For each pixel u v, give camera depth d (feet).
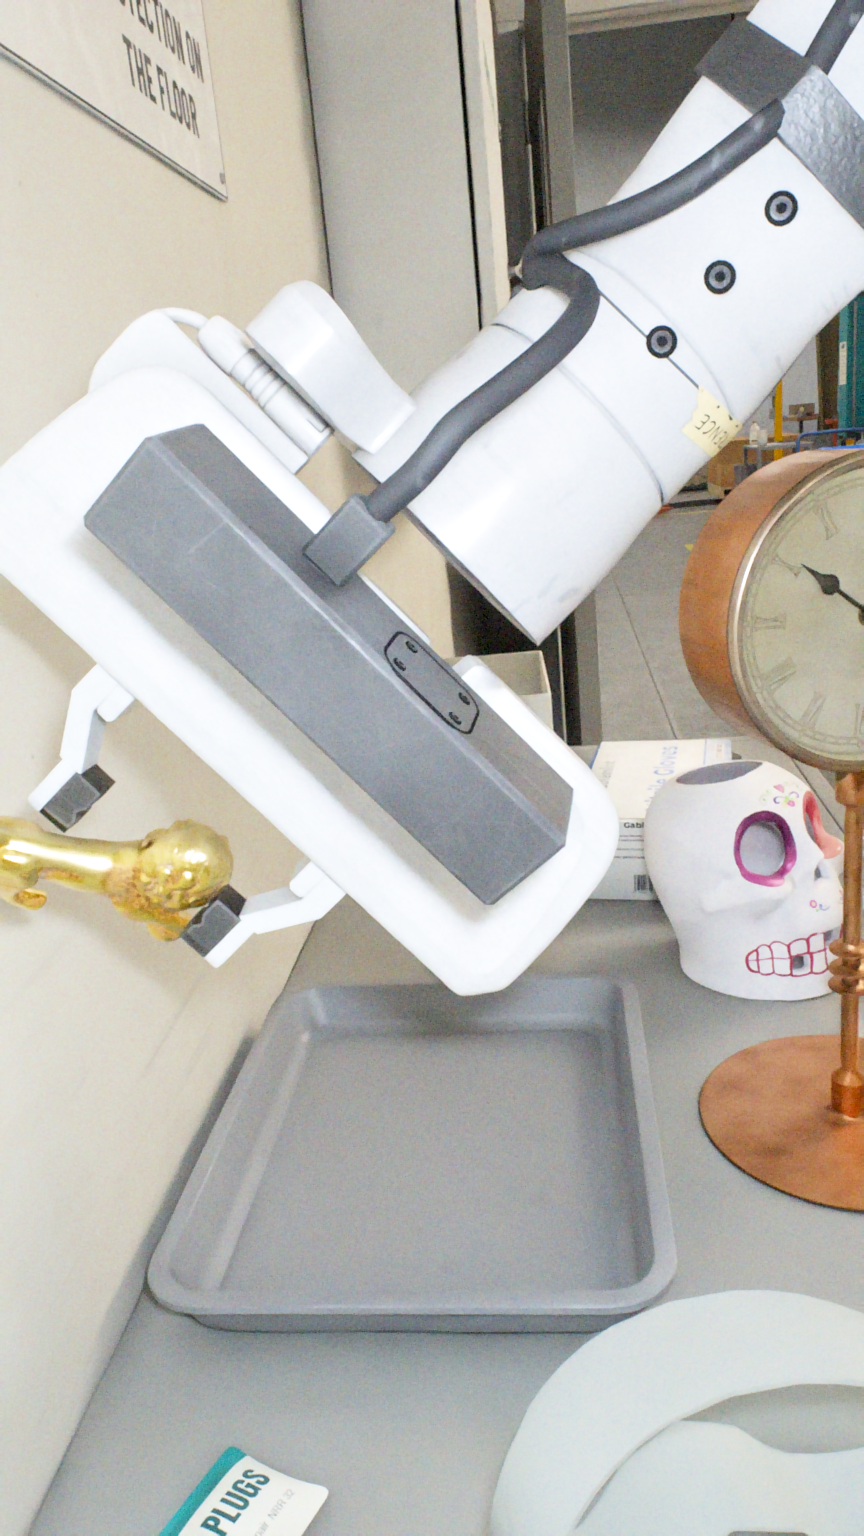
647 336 0.894
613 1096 1.957
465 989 1.051
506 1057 2.120
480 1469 1.299
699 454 0.967
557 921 1.028
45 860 1.014
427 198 3.436
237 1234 1.709
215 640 0.783
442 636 6.200
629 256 0.900
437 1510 1.255
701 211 0.883
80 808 1.035
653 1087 1.999
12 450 1.401
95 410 0.943
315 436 0.991
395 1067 2.122
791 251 0.879
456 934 1.038
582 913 2.726
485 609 9.700
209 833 1.039
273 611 0.767
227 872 1.042
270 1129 1.955
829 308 0.911
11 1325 1.277
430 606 5.721
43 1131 1.378
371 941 2.683
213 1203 1.707
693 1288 1.536
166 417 0.945
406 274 3.507
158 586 0.775
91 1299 1.481
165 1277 1.511
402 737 0.786
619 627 21.497
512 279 8.885
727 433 0.972
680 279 0.888
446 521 0.909
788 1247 1.593
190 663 0.984
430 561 5.837
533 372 0.760
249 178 2.629
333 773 1.007
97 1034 1.546
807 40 0.843
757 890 2.176
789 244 0.877
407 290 3.521
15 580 0.969
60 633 1.504
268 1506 1.233
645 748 3.272
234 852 2.211
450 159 3.397
